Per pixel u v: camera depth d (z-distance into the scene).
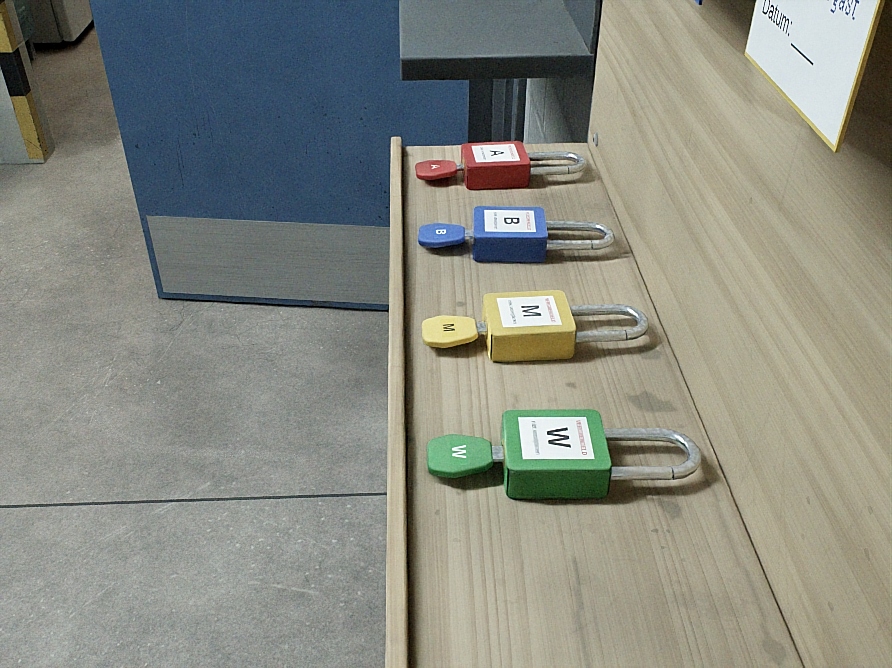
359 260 2.331
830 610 0.295
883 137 0.254
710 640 0.323
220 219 2.300
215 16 1.988
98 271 2.602
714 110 0.392
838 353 0.284
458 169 0.612
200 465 1.959
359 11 1.949
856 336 0.272
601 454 0.374
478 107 2.109
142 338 2.337
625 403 0.428
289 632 1.616
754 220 0.350
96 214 2.878
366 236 2.286
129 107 2.141
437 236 0.537
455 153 0.653
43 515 1.845
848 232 0.275
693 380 0.431
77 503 1.870
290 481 1.918
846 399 0.279
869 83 0.261
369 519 1.831
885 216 0.254
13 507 1.862
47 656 1.580
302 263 2.355
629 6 0.535
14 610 1.658
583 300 0.499
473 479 0.388
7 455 1.987
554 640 0.323
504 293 0.472
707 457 0.398
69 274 2.589
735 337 0.373
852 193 0.272
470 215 0.578
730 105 0.373
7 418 2.087
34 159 3.169
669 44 0.456
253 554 1.759
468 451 0.387
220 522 1.826
